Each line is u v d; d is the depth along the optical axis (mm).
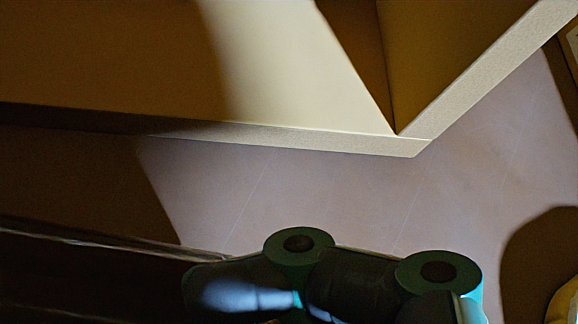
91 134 294
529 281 335
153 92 291
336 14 335
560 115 379
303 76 317
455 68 286
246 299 141
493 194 347
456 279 135
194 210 296
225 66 306
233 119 298
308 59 321
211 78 302
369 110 322
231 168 308
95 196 286
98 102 282
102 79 286
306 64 320
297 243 148
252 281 142
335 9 336
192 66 301
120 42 295
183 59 301
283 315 147
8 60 277
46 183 281
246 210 303
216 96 300
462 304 130
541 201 354
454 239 331
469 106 303
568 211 357
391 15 331
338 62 326
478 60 275
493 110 366
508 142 361
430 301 130
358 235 316
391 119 323
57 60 283
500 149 358
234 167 309
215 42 309
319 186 319
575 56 387
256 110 303
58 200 280
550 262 343
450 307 128
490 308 323
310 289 142
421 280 135
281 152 319
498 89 372
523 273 336
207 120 295
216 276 142
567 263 345
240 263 144
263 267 144
